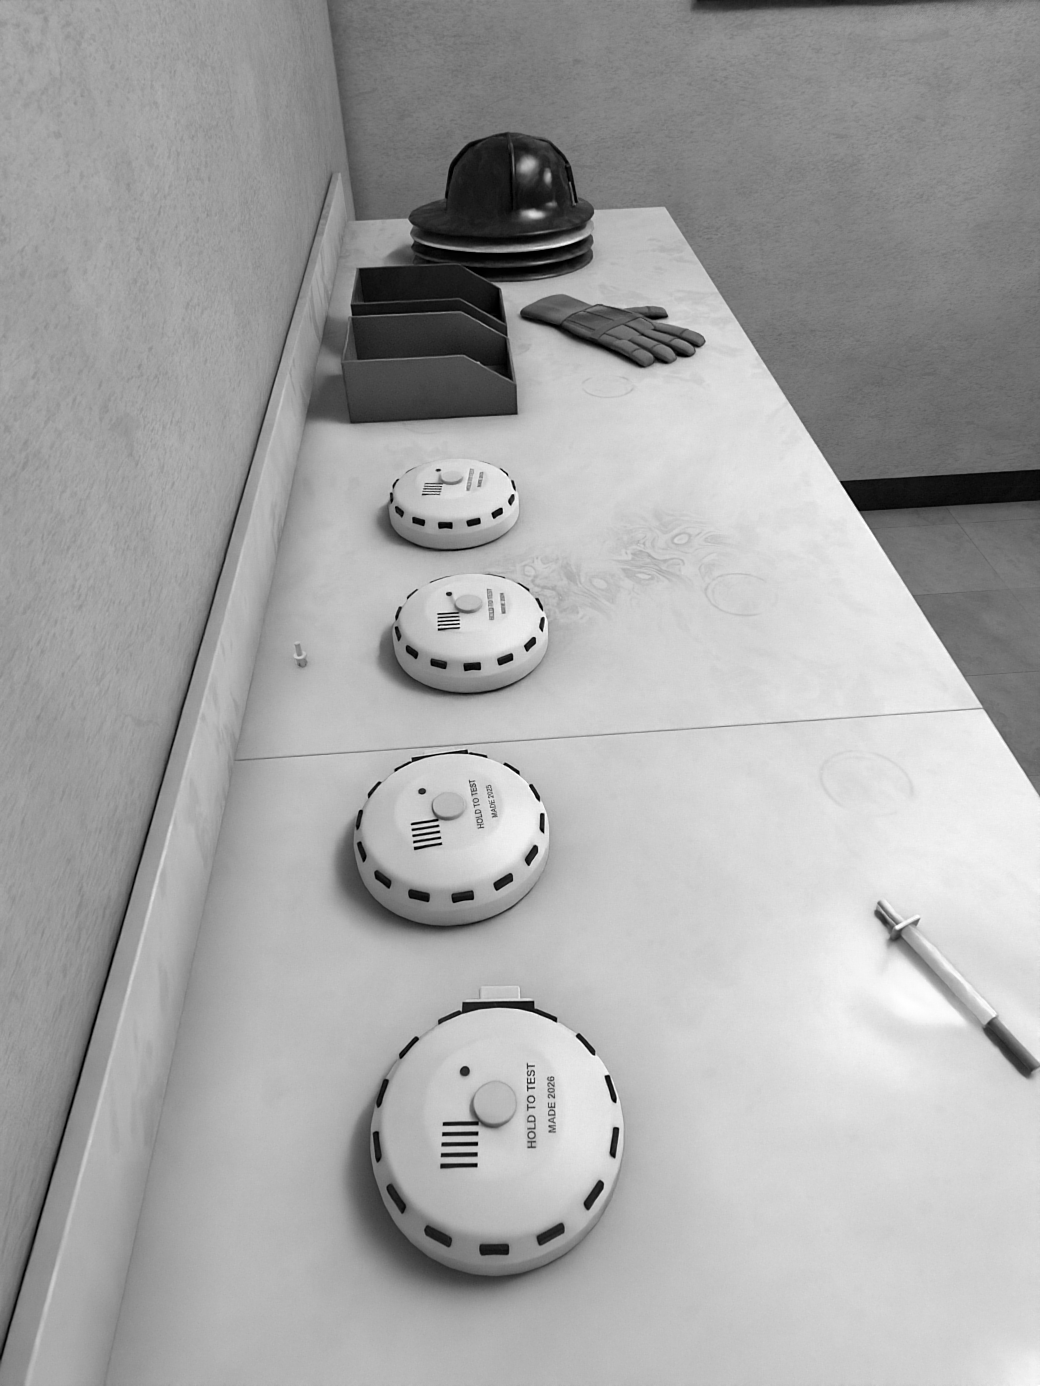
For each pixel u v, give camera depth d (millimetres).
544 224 1438
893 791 682
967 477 2587
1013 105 1983
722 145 1991
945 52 1909
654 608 848
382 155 1954
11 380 438
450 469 956
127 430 583
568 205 1473
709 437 1083
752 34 1863
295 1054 544
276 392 1009
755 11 1838
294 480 1030
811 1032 547
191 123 776
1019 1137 502
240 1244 471
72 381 506
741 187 2049
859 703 751
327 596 871
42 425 467
